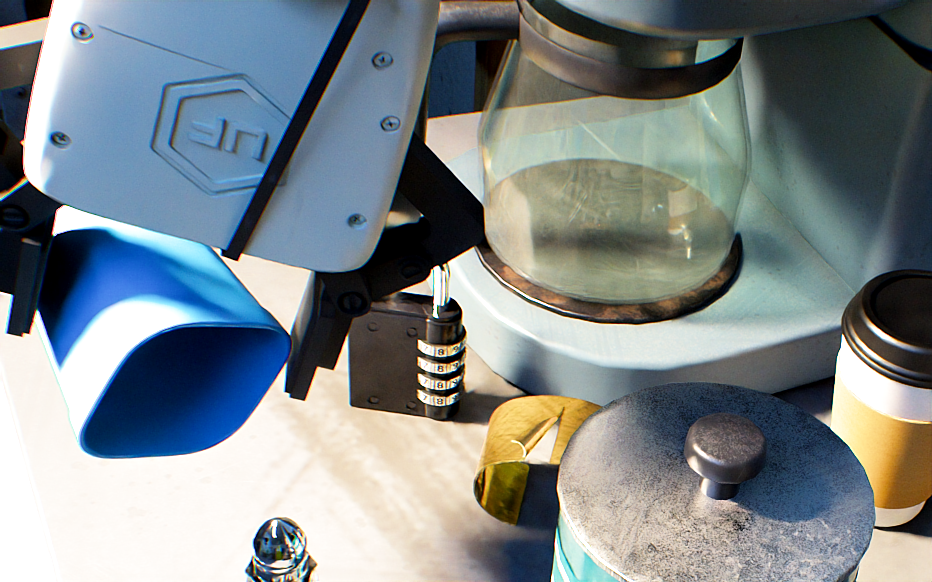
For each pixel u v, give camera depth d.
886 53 0.705
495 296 0.738
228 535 0.668
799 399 0.780
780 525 0.534
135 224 0.472
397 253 0.518
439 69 2.095
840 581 0.524
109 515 0.666
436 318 0.694
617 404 0.565
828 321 0.760
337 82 0.447
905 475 0.693
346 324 0.534
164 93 0.443
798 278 0.780
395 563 0.671
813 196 0.786
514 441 0.660
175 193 0.466
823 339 0.761
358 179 0.472
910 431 0.671
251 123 0.453
